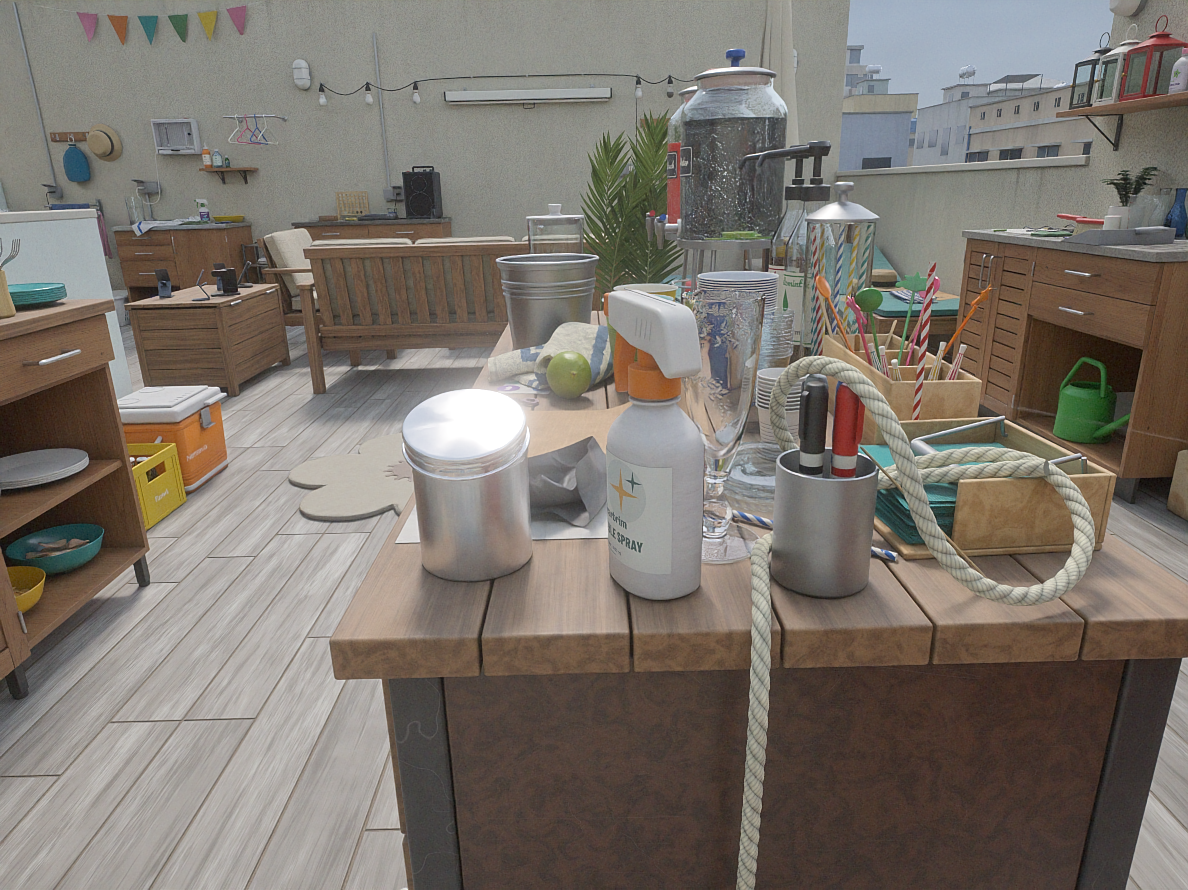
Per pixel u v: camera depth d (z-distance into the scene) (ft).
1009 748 1.758
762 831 1.824
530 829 1.814
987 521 1.835
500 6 20.505
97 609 6.632
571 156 21.681
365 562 7.349
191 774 4.701
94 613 6.556
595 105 21.281
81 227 9.073
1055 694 1.715
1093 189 10.922
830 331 3.108
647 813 1.803
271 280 15.747
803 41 20.849
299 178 21.777
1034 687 1.708
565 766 1.759
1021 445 2.162
